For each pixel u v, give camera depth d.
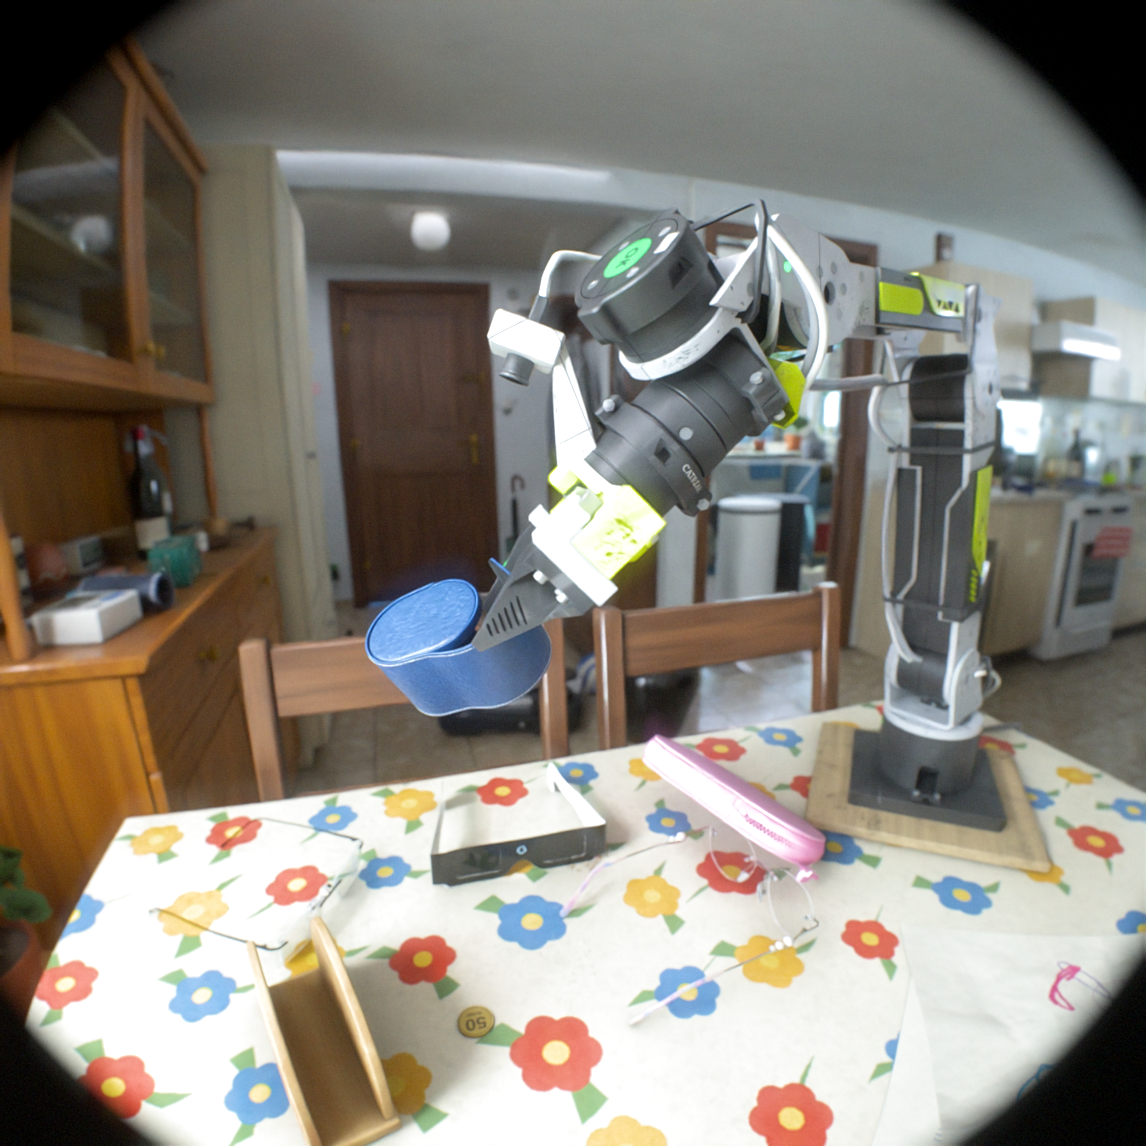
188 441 1.710
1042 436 3.196
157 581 0.911
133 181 1.042
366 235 2.963
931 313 0.375
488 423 3.885
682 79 1.589
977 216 2.534
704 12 1.269
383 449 3.756
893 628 0.549
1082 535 2.557
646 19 1.308
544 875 0.506
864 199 2.463
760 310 0.313
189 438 1.709
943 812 0.530
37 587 1.010
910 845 0.515
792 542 3.906
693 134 1.939
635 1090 0.321
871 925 0.434
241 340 1.689
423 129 1.874
